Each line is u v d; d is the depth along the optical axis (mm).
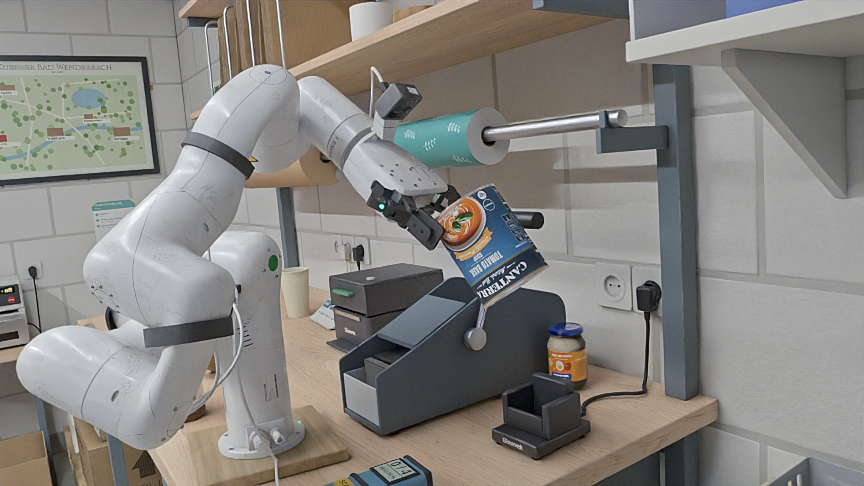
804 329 877
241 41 1687
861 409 826
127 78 3261
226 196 686
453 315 1017
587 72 1134
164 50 3369
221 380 707
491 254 679
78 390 592
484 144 1112
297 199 2306
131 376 600
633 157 1077
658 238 1057
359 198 1912
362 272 1518
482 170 1415
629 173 1089
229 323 632
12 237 3020
